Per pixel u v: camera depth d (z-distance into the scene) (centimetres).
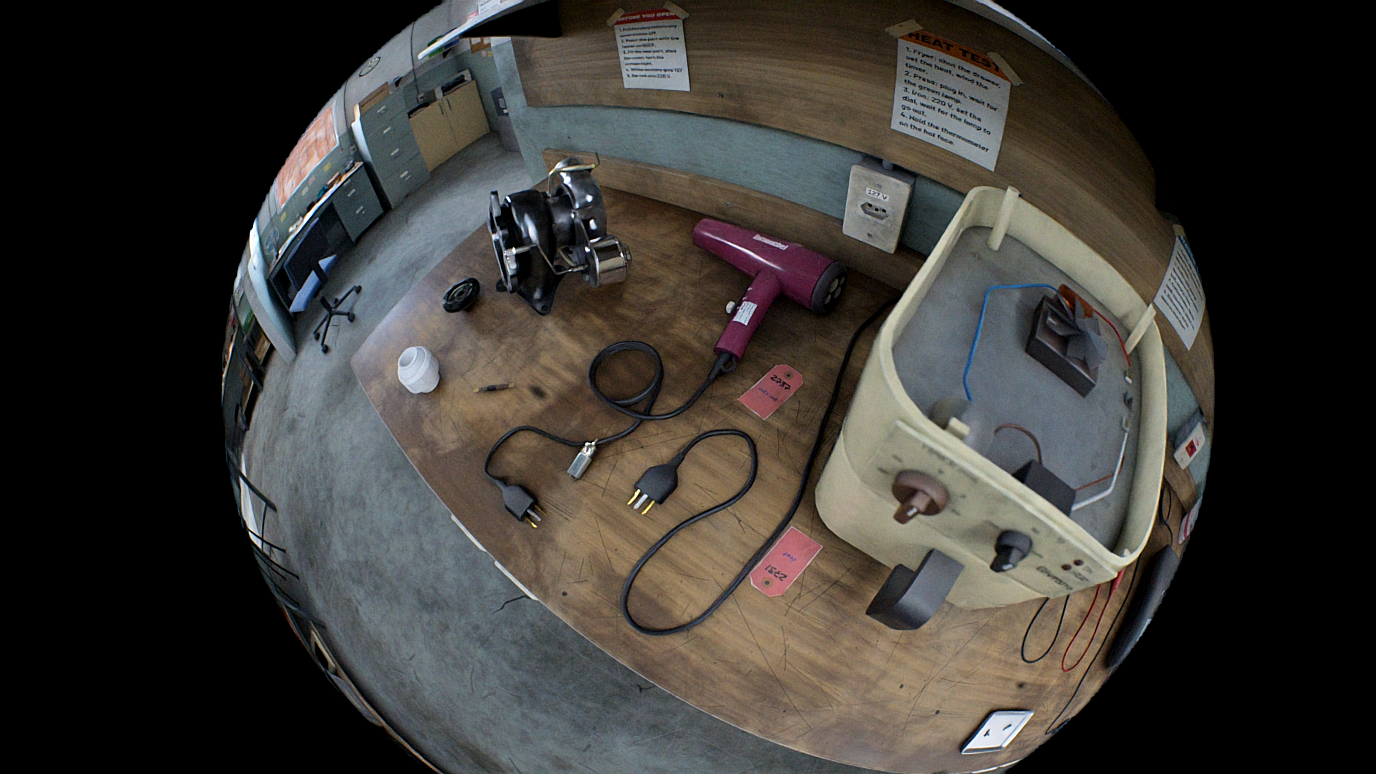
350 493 137.7
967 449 18.9
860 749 28.9
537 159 84.2
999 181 35.3
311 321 209.7
